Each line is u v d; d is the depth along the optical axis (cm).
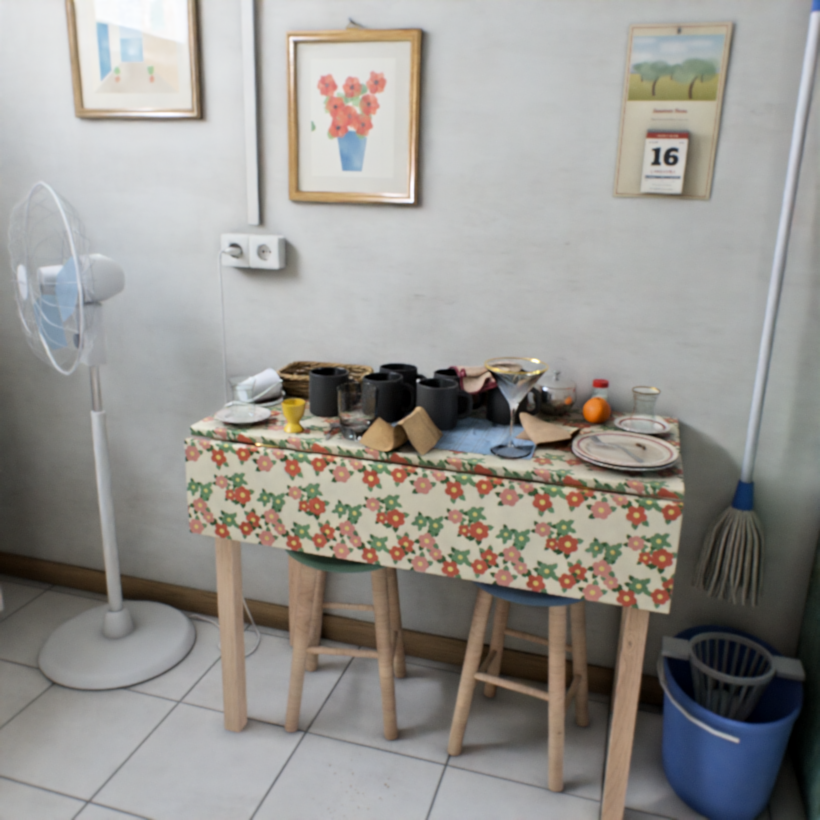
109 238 204.3
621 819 157.0
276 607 219.6
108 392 217.6
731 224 160.7
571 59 161.1
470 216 175.7
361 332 190.8
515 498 139.8
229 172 189.6
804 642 173.3
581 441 149.2
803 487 170.5
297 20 175.2
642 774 171.3
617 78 159.6
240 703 179.2
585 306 173.6
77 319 186.2
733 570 166.8
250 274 195.3
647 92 158.3
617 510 134.9
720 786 155.5
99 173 200.0
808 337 162.2
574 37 159.9
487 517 142.4
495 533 142.8
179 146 191.6
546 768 172.3
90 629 212.0
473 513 143.0
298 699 179.5
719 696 163.5
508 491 139.9
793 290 160.7
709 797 157.7
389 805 161.1
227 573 169.1
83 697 191.3
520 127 167.5
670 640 172.4
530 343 179.4
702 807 159.5
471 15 164.4
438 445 151.0
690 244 164.0
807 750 161.2
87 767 169.2
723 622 183.9
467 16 164.7
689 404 172.8
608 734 183.5
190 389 209.5
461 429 160.9
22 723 181.9
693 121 157.3
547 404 169.7
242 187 189.7
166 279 202.7
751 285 162.7
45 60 195.9
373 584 172.6
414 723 185.3
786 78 151.1
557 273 173.4
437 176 175.4
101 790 163.0
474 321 181.8
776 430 169.0
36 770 167.9
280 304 195.1
